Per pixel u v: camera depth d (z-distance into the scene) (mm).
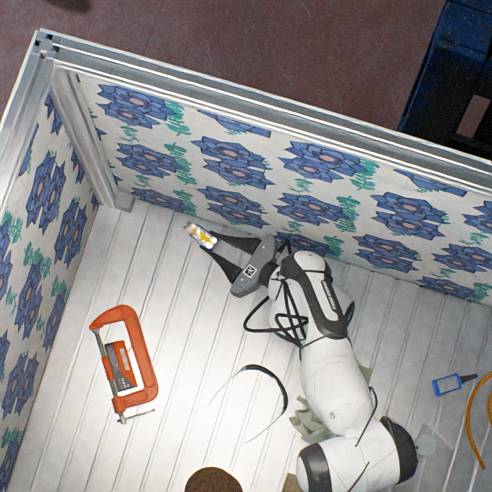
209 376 2718
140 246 2781
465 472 2672
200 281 2764
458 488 2664
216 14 3659
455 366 2724
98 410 2701
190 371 2721
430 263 2529
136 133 2258
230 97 1837
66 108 2121
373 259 2657
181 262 2774
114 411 2682
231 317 2747
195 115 2035
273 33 3646
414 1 3671
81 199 2584
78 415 2698
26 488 2662
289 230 2638
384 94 3605
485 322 2745
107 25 3651
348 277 2767
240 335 2738
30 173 2075
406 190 2075
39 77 1834
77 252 2716
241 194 2462
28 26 3651
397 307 2752
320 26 3651
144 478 2681
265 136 2029
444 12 2394
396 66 3624
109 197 2693
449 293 2749
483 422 2696
